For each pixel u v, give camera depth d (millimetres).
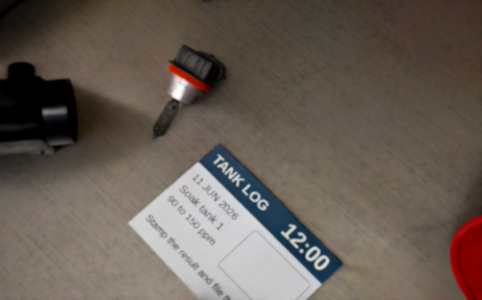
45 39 560
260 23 568
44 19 565
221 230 513
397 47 564
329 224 518
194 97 547
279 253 508
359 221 519
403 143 538
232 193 521
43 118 488
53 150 522
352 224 518
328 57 560
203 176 525
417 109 547
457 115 547
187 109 544
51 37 561
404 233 517
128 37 562
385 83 554
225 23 567
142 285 501
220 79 549
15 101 475
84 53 557
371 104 548
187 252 507
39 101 488
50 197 520
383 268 509
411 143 539
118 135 536
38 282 501
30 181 524
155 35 563
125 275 503
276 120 542
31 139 491
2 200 519
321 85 552
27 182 523
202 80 517
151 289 501
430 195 526
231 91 549
